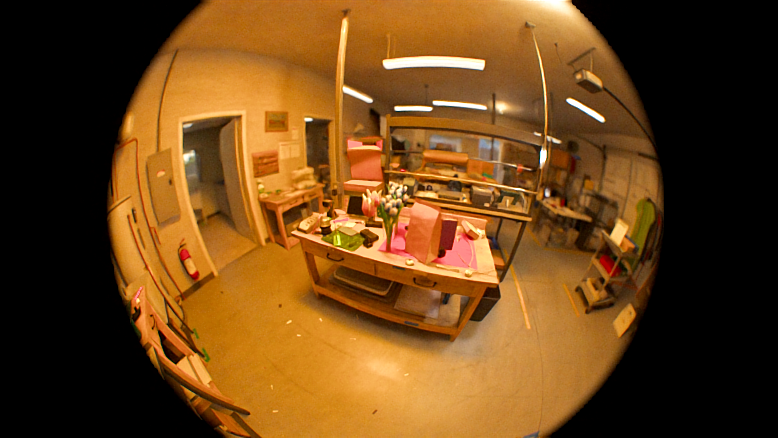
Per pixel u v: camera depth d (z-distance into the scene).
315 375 0.781
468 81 2.715
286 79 1.963
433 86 3.435
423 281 0.944
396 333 1.219
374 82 3.405
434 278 0.909
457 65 1.399
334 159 3.776
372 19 1.095
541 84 1.614
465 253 1.019
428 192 1.977
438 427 0.398
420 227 0.925
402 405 0.610
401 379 0.817
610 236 0.693
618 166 1.149
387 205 0.914
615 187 1.369
